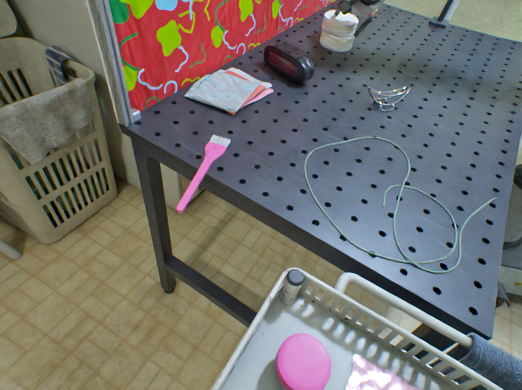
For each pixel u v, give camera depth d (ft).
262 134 2.336
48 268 3.946
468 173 2.339
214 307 3.880
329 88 2.884
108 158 4.227
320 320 1.377
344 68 3.167
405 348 2.035
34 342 3.438
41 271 3.914
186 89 2.580
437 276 1.734
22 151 3.129
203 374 3.416
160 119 2.292
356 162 2.264
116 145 4.477
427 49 3.708
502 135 2.719
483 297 1.689
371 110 2.732
